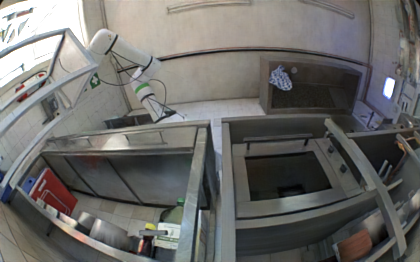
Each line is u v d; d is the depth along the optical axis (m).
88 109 1.623
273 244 0.485
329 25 1.462
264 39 1.847
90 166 0.803
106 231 0.383
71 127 1.330
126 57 0.754
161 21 1.739
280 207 0.419
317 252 0.606
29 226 0.392
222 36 1.881
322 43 1.698
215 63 2.150
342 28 1.411
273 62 1.499
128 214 1.015
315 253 0.606
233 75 2.253
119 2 1.444
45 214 0.340
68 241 0.715
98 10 1.363
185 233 0.349
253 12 1.604
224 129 0.680
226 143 0.601
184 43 1.968
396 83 0.984
